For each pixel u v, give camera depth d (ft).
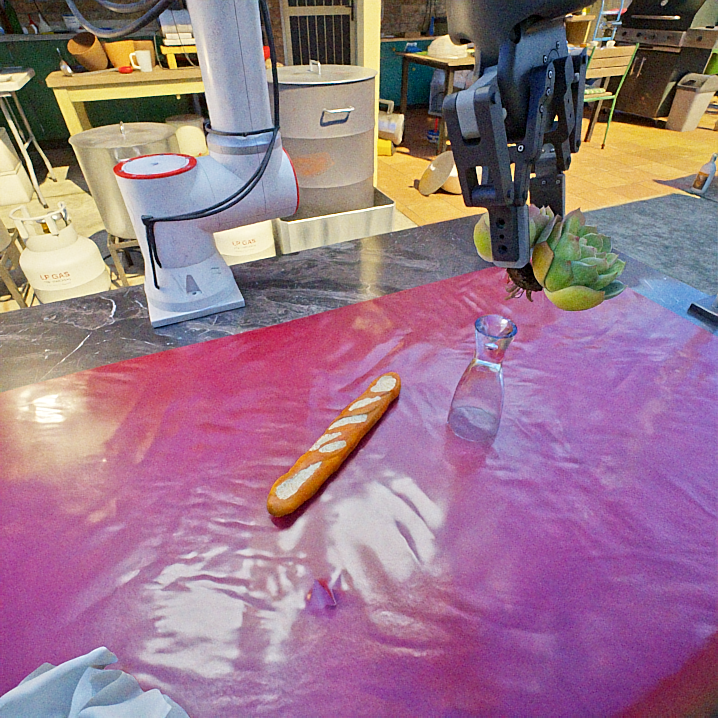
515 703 1.077
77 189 11.078
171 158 2.178
